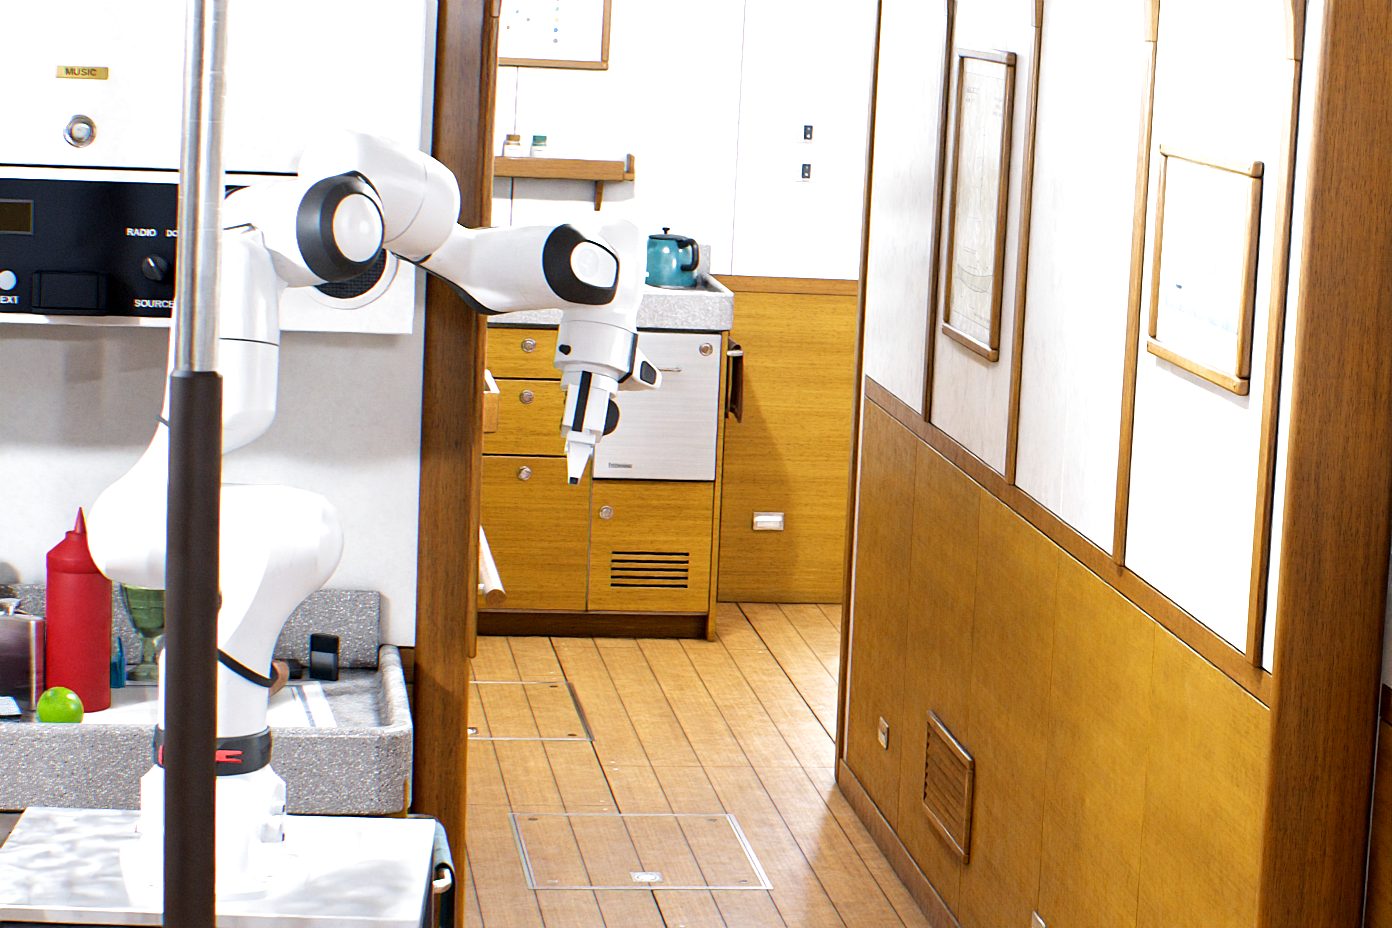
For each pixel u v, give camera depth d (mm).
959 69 6511
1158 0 5131
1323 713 4473
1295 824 4487
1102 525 5402
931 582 6732
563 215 9511
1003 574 6096
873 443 7392
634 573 9141
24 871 3296
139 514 3285
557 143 9474
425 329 4241
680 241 9387
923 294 6883
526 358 8972
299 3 3831
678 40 9519
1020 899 5909
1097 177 5488
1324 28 4331
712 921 6544
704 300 9060
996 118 6209
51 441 4138
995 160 6208
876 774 7272
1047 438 5786
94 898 3225
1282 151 4464
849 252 9745
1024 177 5953
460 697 4320
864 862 7061
